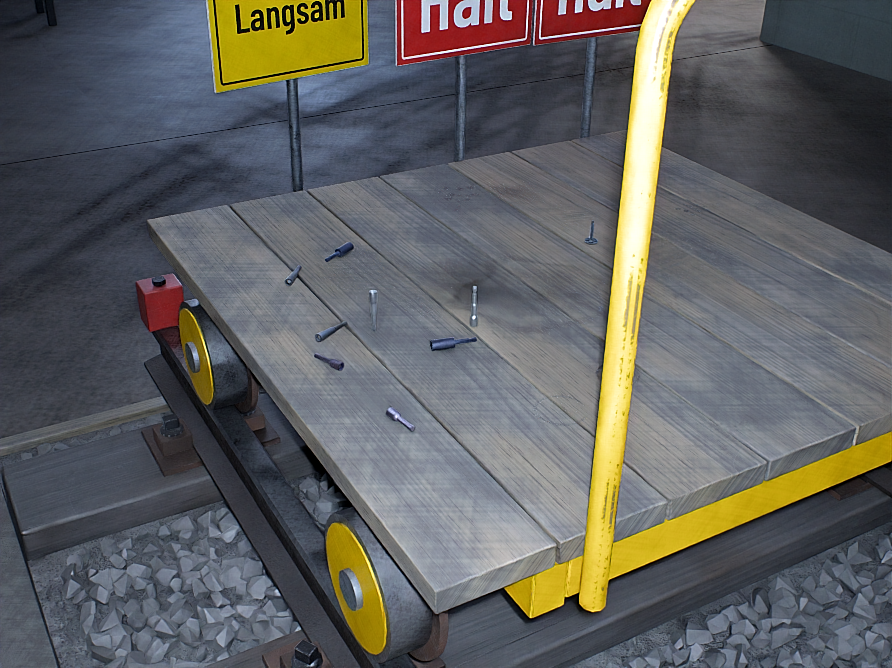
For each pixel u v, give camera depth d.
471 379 1.464
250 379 1.795
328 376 1.466
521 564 1.152
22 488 1.895
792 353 1.539
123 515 1.878
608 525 1.140
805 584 1.775
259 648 1.571
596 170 2.182
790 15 5.252
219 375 1.779
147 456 1.984
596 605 1.197
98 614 1.712
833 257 1.828
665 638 1.681
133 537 1.876
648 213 0.961
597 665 1.629
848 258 1.826
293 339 1.555
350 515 1.336
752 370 1.496
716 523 1.328
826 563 1.821
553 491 1.249
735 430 1.365
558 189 2.087
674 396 1.433
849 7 4.935
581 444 1.333
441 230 1.906
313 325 1.592
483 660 1.557
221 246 1.834
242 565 1.793
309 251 1.821
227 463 1.907
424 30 2.465
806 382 1.469
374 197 2.038
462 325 1.599
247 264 1.773
